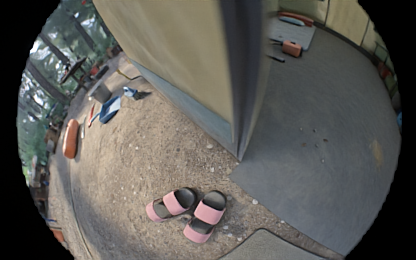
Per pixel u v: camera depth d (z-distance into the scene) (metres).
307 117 0.313
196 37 0.060
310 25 0.790
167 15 0.062
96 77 1.513
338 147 0.222
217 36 0.052
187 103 0.224
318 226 0.126
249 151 0.315
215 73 0.082
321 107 0.312
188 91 0.186
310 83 0.379
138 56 0.262
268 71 0.465
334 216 0.115
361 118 0.209
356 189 0.112
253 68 0.051
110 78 1.120
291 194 0.218
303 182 0.223
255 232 0.189
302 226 0.152
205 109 0.163
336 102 0.297
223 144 0.312
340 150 0.214
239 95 0.077
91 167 0.425
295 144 0.285
